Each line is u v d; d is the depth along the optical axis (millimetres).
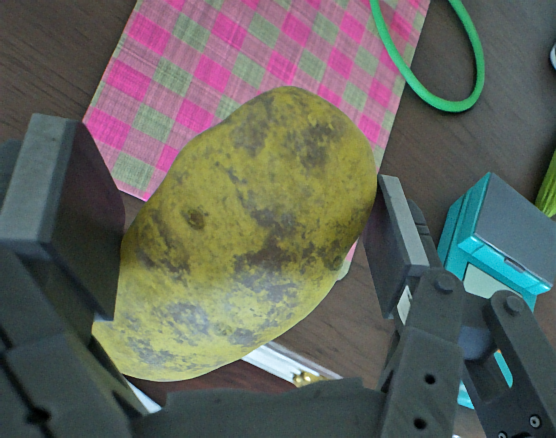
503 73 353
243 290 80
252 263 76
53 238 53
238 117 67
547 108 384
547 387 72
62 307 56
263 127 65
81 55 198
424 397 54
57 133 61
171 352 87
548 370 74
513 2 360
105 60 203
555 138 390
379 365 285
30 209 53
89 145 68
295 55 252
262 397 53
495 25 348
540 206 357
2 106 183
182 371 96
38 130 60
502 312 78
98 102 199
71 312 58
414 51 300
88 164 66
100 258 67
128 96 206
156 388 806
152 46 211
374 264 97
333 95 265
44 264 54
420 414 53
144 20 210
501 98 352
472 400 92
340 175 73
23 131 186
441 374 58
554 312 388
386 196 85
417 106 304
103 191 72
